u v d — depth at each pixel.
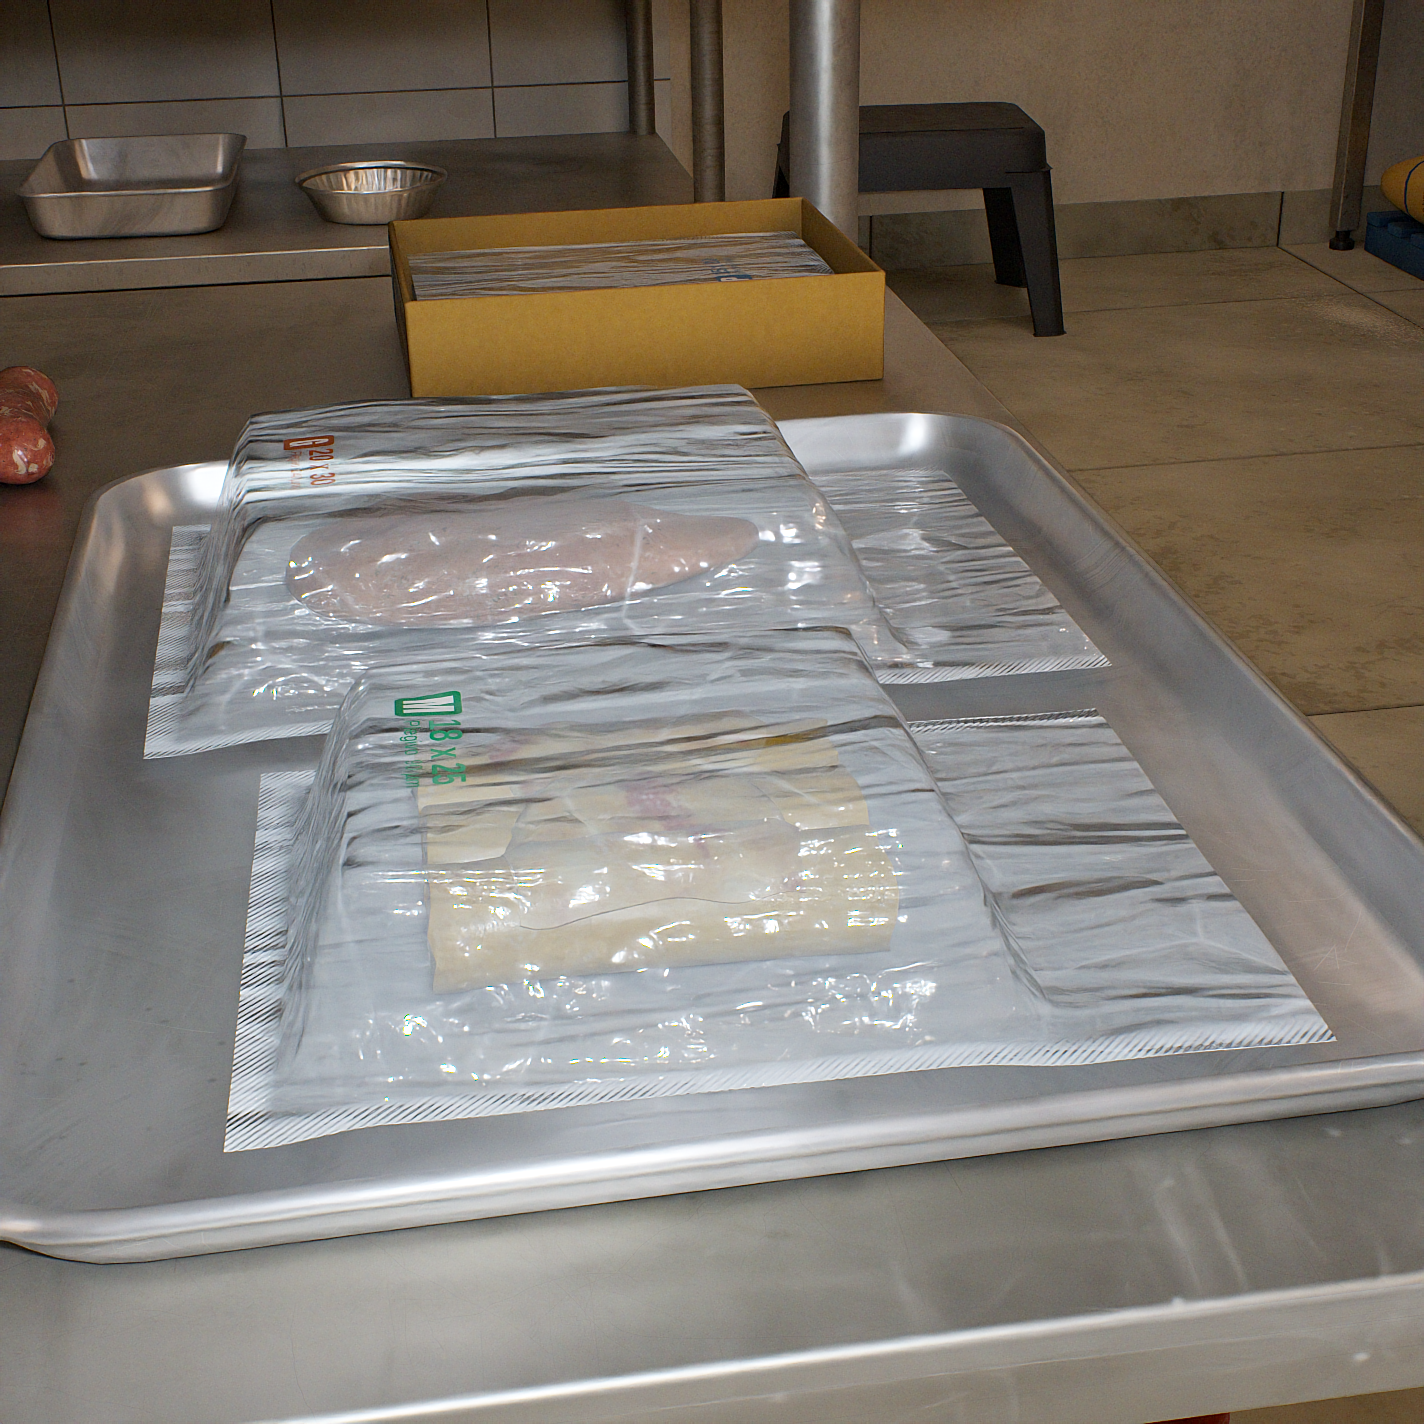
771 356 0.970
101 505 0.793
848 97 1.142
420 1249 0.437
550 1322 0.417
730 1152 0.432
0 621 0.743
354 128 3.083
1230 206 3.350
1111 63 3.230
